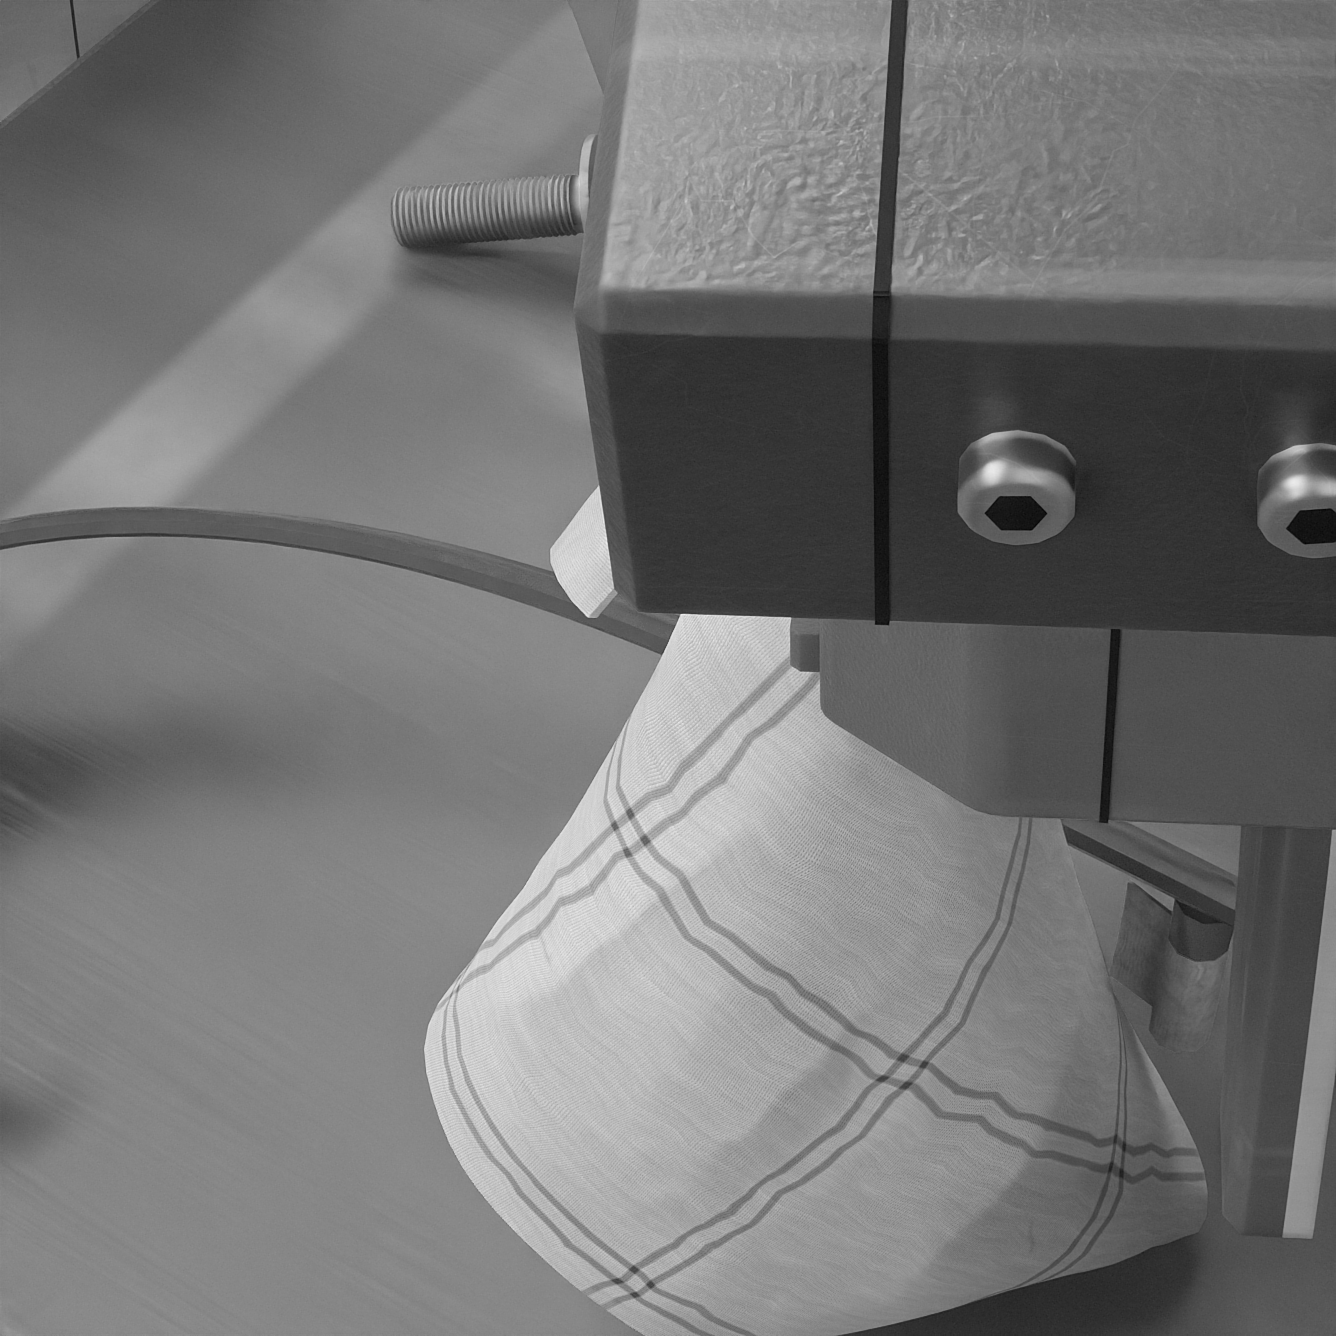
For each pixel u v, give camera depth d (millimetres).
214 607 581
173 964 529
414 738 559
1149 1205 467
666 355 160
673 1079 422
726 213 161
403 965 527
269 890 538
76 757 559
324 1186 499
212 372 622
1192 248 155
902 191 160
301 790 552
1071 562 169
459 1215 495
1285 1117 306
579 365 618
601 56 380
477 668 568
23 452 610
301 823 547
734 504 169
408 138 666
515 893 535
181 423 613
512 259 640
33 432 614
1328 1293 477
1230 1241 484
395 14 695
